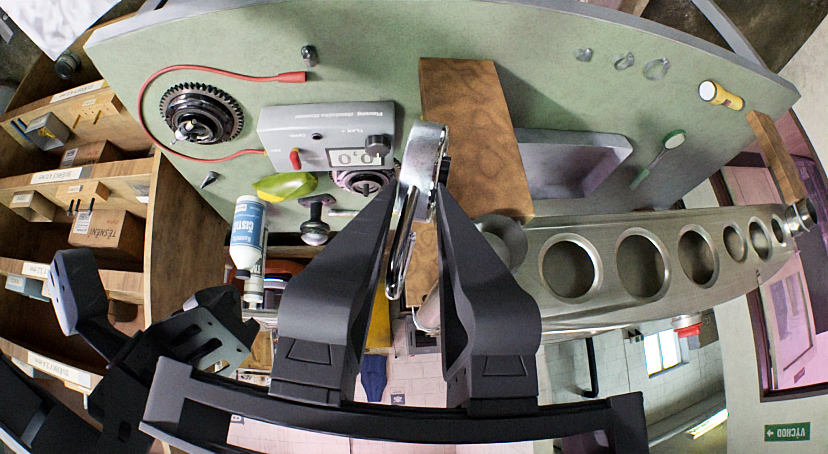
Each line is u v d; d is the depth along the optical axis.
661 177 0.771
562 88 0.480
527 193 0.339
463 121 0.374
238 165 0.610
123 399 0.121
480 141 0.364
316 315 0.083
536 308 0.088
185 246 0.681
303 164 0.534
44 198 0.607
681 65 0.414
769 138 0.456
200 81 0.407
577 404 0.080
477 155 0.355
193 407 0.073
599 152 0.646
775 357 1.322
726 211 0.415
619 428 0.072
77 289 0.130
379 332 4.506
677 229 0.391
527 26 0.376
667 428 3.808
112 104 0.635
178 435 0.063
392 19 0.363
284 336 0.085
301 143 0.483
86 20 0.330
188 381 0.073
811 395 0.840
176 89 0.401
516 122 0.556
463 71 0.412
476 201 0.331
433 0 0.342
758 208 0.428
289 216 0.839
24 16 0.254
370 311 0.125
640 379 4.713
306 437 4.104
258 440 3.980
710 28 1.096
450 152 0.354
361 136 0.481
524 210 0.330
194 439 0.070
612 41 0.388
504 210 0.329
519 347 0.085
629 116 0.540
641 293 0.379
